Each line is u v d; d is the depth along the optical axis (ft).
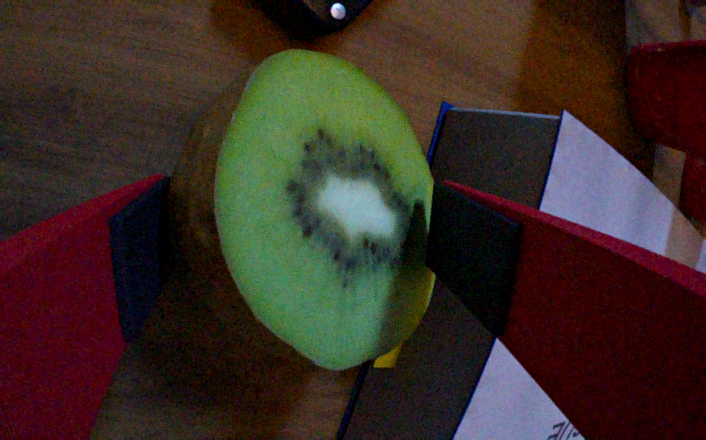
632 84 0.546
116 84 0.269
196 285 0.209
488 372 0.299
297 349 0.201
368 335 0.245
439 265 0.276
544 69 0.458
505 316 0.201
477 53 0.408
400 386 0.369
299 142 0.216
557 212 0.297
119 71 0.268
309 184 0.219
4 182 0.237
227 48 0.302
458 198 0.250
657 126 0.528
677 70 0.453
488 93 0.424
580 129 0.294
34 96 0.238
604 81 0.525
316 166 0.224
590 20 0.491
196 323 0.333
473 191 0.252
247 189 0.188
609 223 0.341
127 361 0.310
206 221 0.178
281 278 0.198
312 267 0.215
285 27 0.318
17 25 0.216
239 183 0.184
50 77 0.242
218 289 0.190
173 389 0.333
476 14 0.398
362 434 0.396
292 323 0.200
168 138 0.296
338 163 0.238
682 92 0.450
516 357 0.191
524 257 0.191
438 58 0.388
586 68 0.499
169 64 0.285
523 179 0.307
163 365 0.325
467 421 0.302
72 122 0.259
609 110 0.542
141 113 0.283
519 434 0.349
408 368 0.366
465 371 0.313
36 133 0.245
